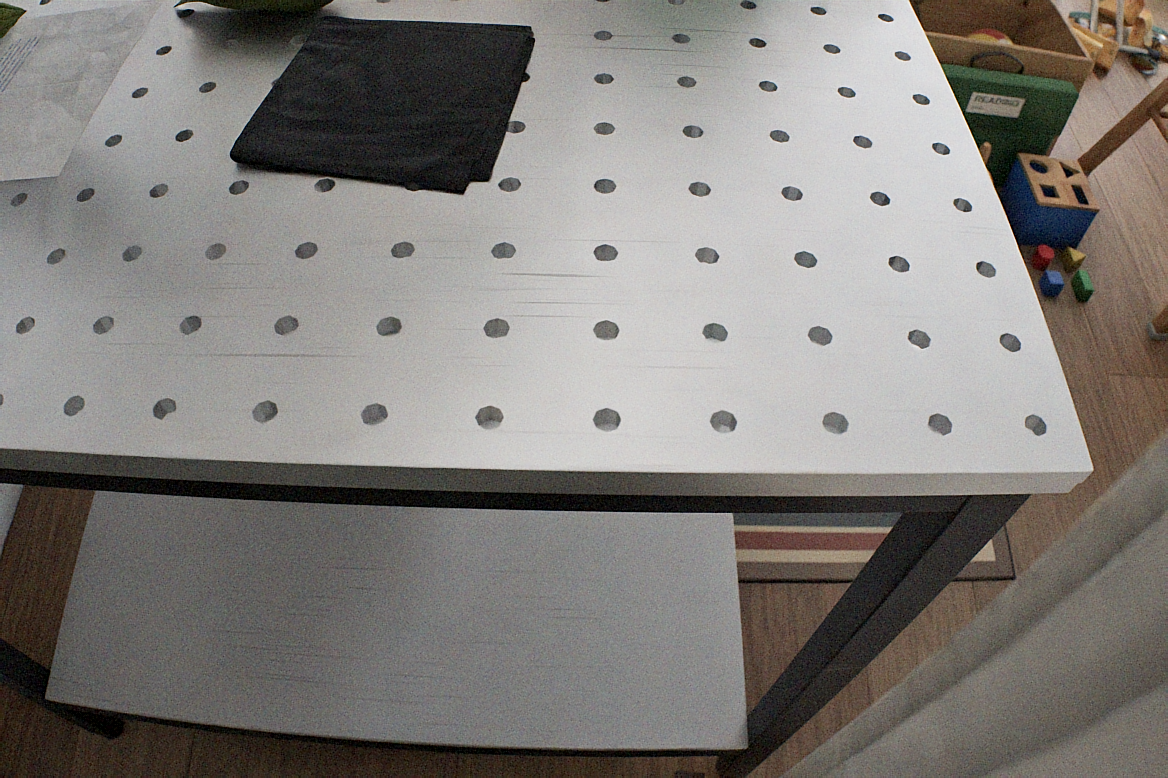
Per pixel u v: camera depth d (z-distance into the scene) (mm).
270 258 454
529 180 489
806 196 488
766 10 602
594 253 463
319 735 934
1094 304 1636
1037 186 1640
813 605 1278
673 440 396
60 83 553
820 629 694
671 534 1090
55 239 463
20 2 629
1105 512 141
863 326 436
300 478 399
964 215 486
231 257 454
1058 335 1585
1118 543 136
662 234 468
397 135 504
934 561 501
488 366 417
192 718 933
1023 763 129
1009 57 1577
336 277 446
